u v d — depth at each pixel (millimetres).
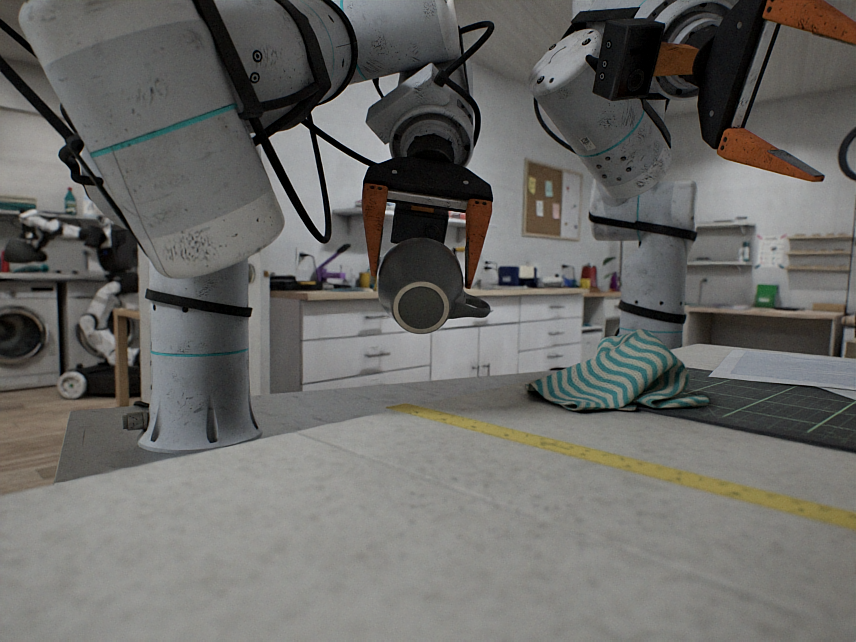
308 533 215
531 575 188
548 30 3426
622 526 226
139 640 151
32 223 4235
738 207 4877
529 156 4554
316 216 3139
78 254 5350
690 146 5118
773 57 3771
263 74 433
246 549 202
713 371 586
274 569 189
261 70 430
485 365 3338
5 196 4688
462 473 282
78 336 4789
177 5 343
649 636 158
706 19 567
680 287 1157
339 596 174
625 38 523
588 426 375
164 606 167
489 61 3948
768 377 557
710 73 549
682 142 5163
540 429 365
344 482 267
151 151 347
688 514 239
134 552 198
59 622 158
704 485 272
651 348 426
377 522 225
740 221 4719
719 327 5026
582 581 185
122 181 359
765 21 488
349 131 3257
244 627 158
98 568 187
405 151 657
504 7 3142
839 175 4388
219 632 155
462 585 181
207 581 181
